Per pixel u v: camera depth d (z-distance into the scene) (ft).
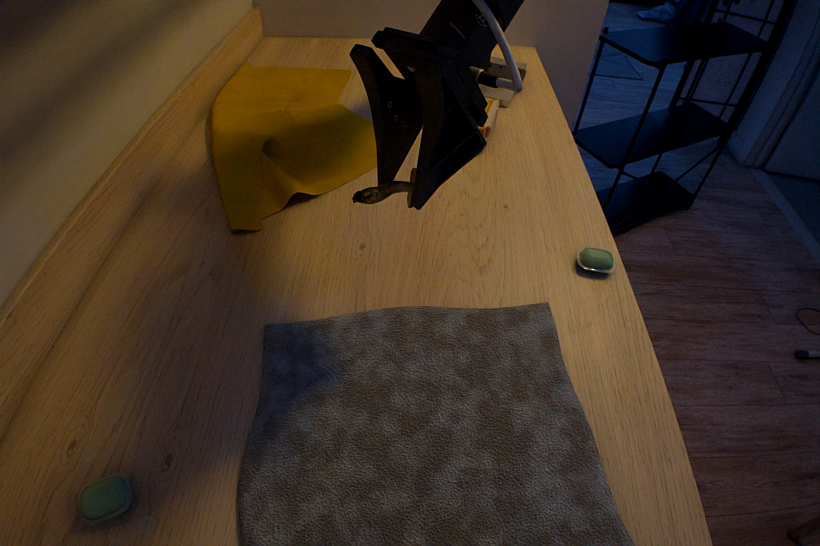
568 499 1.118
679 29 4.832
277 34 3.268
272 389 1.316
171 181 2.025
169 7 2.047
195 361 1.391
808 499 3.746
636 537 1.064
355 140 2.268
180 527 1.061
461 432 1.245
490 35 1.078
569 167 2.159
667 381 4.701
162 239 1.763
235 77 2.694
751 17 6.363
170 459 1.178
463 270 1.680
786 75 6.418
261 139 2.206
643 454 1.213
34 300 1.317
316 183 2.020
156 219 1.844
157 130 1.981
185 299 1.559
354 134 2.307
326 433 1.234
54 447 1.175
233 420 1.264
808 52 5.957
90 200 1.573
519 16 3.080
